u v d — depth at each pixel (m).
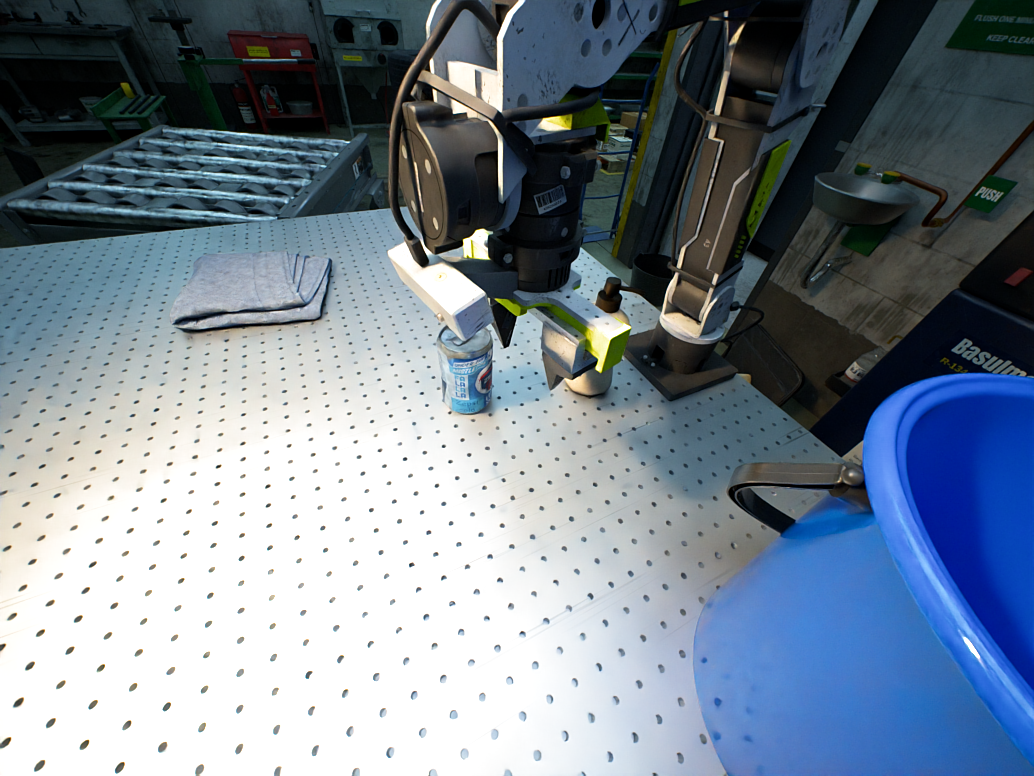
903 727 0.148
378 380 0.551
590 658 0.327
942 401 0.200
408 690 0.304
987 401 0.212
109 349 0.553
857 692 0.167
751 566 0.293
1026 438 0.225
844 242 1.519
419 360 0.582
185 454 0.440
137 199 1.283
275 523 0.391
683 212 2.504
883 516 0.149
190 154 1.588
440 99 0.209
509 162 0.187
